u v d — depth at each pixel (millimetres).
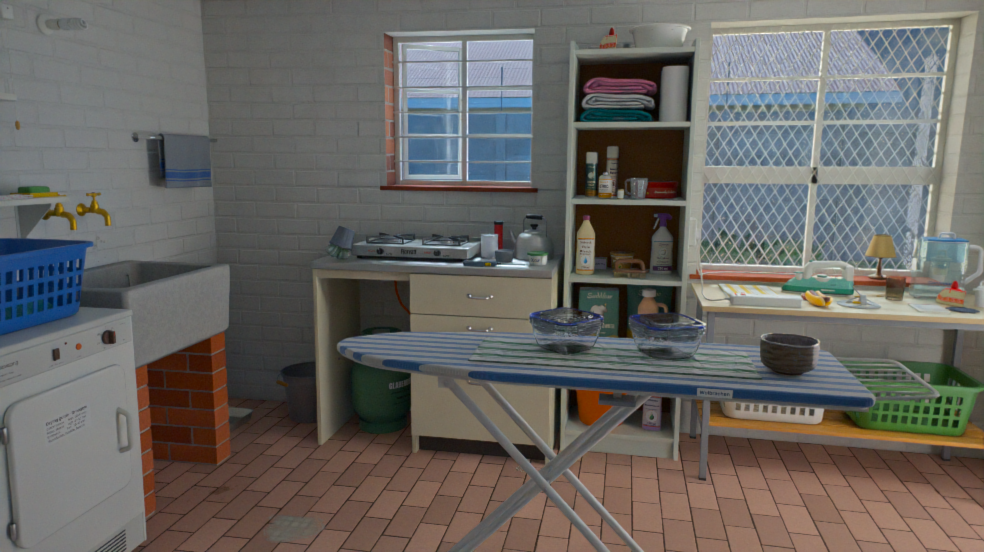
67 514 2110
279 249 3798
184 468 3106
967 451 3298
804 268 3144
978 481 3061
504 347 1763
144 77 3265
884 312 2778
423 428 3216
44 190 2589
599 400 1535
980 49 3034
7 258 1965
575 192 3380
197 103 3659
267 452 3270
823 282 3108
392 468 3105
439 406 3183
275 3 3584
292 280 3812
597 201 3091
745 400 1481
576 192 3440
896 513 2771
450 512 2727
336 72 3581
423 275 3098
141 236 3279
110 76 3059
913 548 2529
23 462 1950
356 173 3646
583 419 3361
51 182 2772
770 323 3371
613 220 3428
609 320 3342
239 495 2861
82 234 2933
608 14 3288
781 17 3154
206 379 3069
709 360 1666
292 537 2549
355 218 3687
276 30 3606
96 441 2207
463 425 3176
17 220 2626
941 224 3249
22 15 2628
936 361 3261
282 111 3669
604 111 3092
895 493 2935
